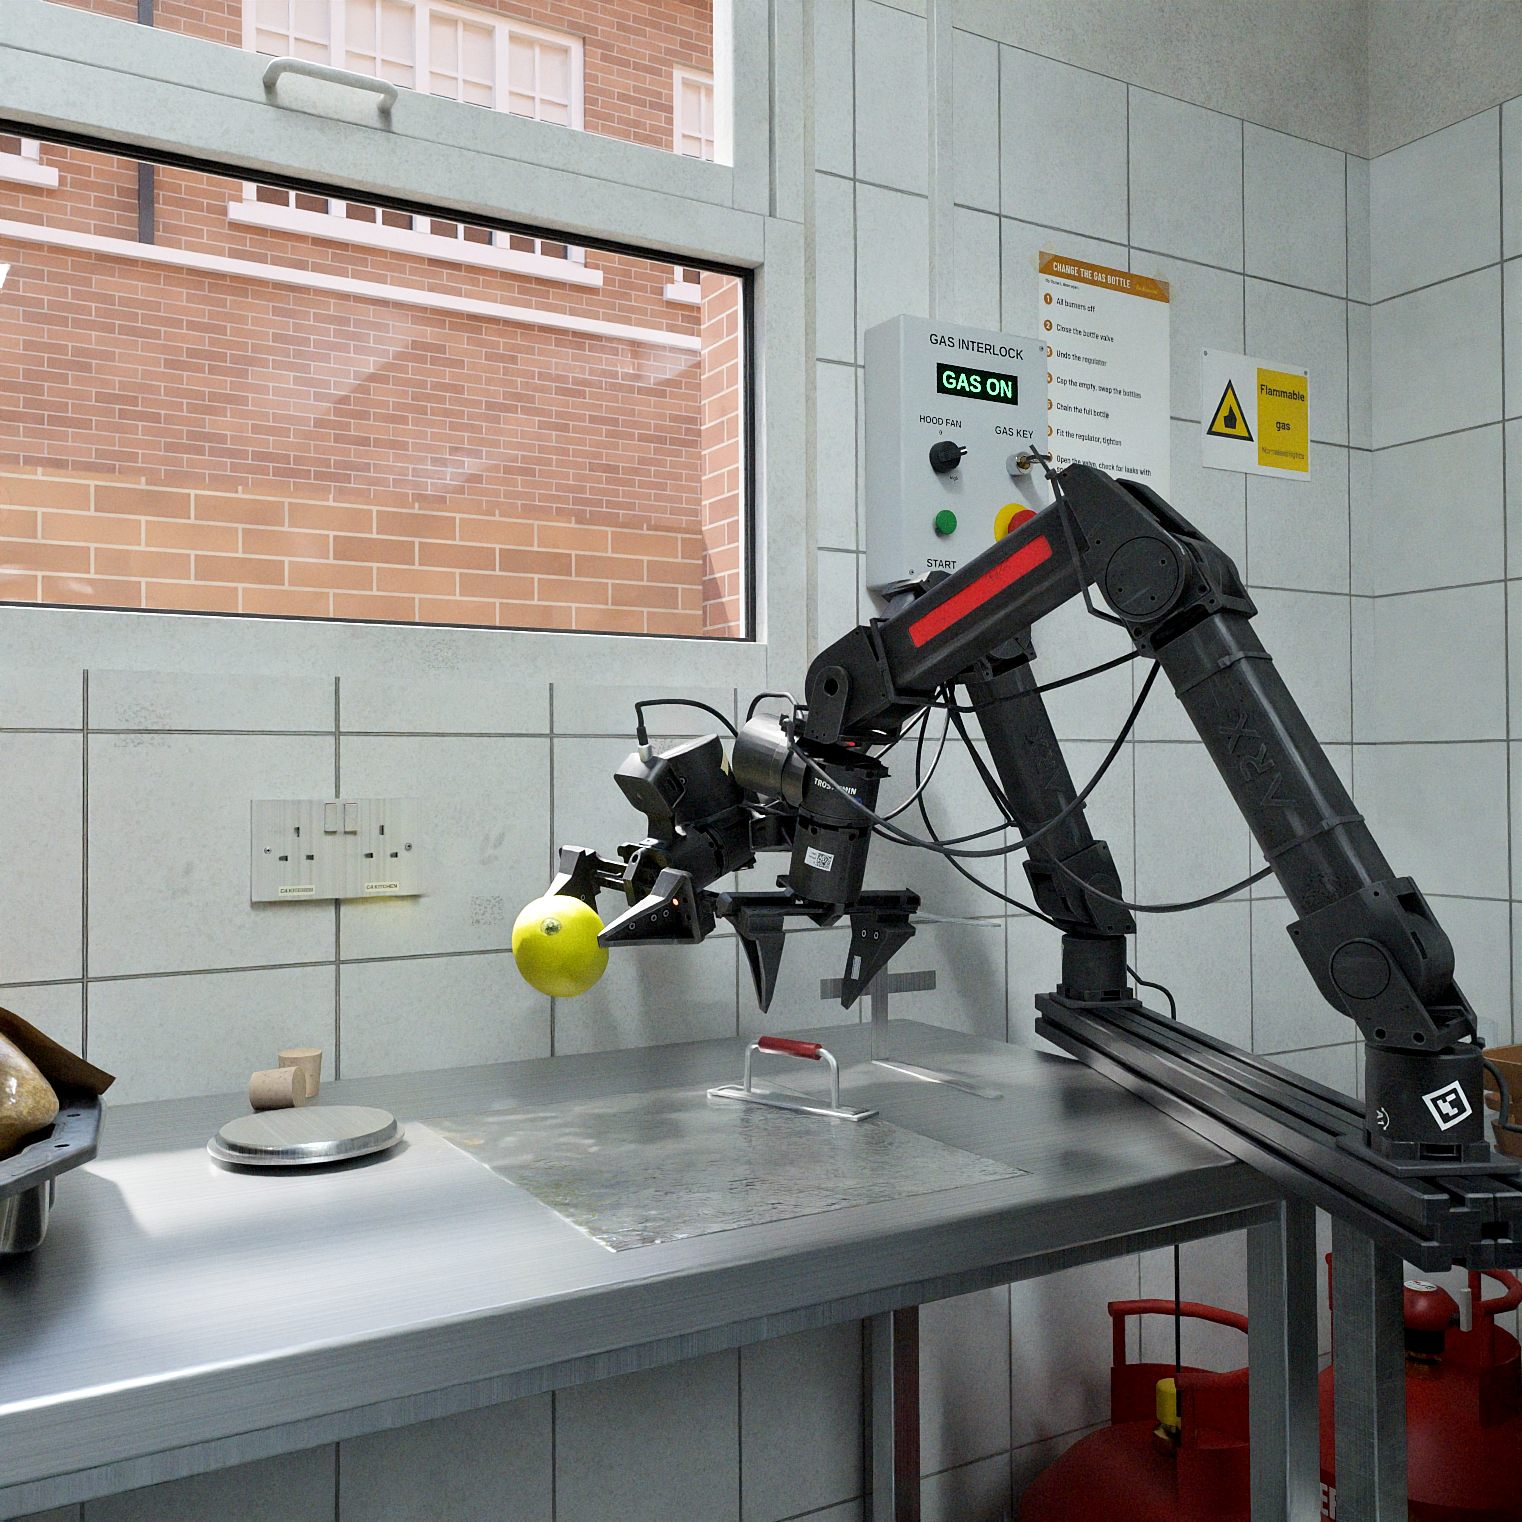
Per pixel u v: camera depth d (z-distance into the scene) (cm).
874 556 154.2
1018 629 101.0
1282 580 189.0
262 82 127.7
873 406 154.5
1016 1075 125.6
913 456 150.7
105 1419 62.5
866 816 107.9
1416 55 193.2
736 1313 78.1
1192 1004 179.5
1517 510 180.7
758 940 106.3
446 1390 73.9
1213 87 184.1
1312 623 191.8
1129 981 174.2
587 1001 138.6
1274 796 85.3
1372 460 198.5
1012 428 157.5
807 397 154.6
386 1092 120.4
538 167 139.9
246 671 125.5
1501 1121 82.8
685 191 148.8
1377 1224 79.8
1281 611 188.8
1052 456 169.3
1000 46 166.5
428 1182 93.5
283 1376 66.2
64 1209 88.2
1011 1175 94.1
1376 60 198.5
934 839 145.8
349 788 127.6
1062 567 94.5
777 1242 80.9
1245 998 184.2
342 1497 126.3
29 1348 66.7
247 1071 122.9
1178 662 89.3
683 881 112.7
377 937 128.6
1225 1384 137.6
